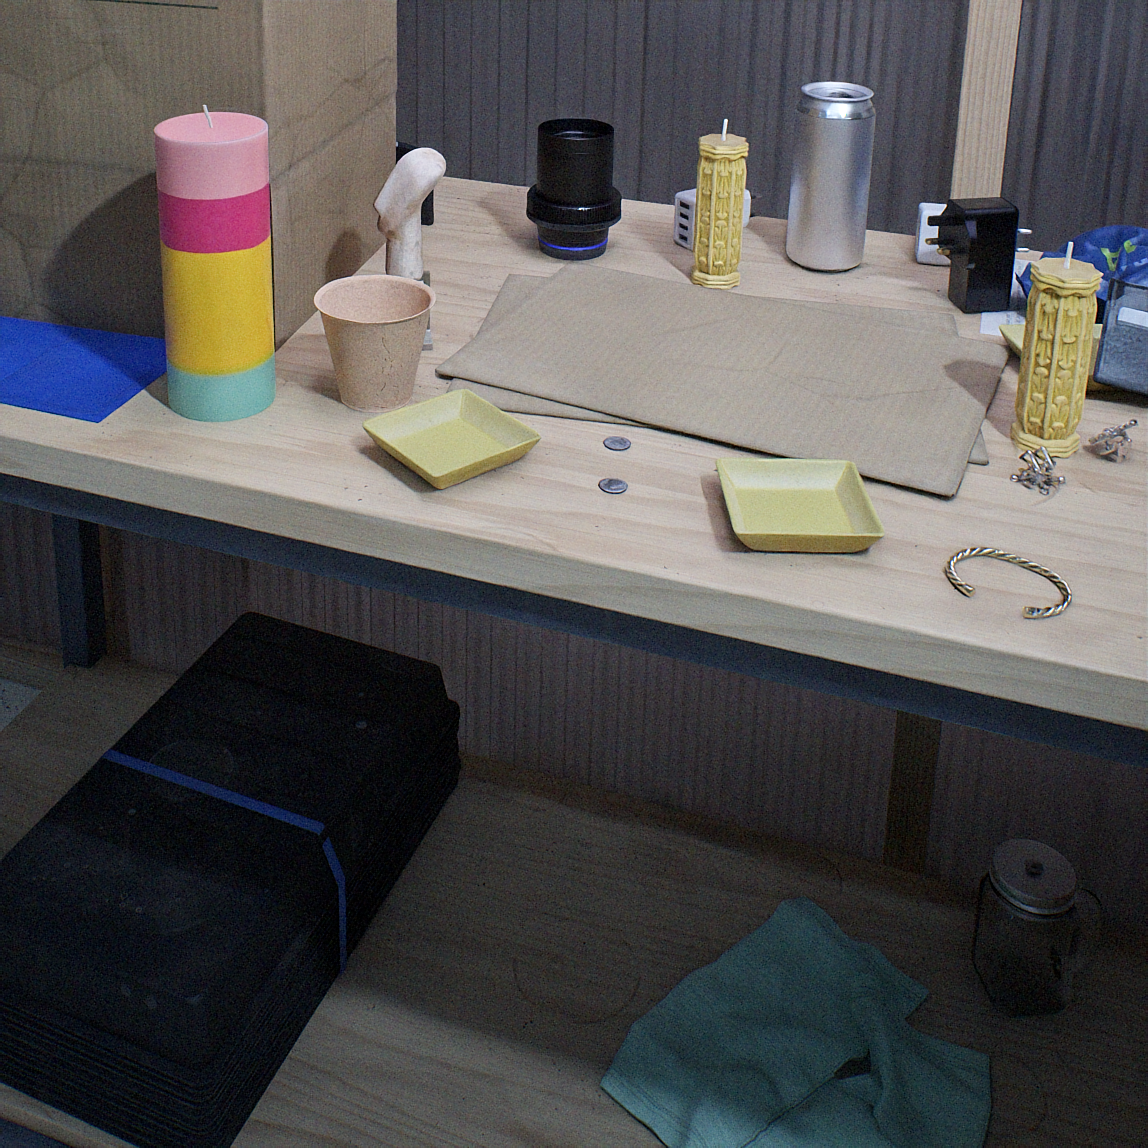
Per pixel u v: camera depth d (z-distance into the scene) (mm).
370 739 1441
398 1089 1242
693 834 1525
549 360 1062
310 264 1141
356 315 1038
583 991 1338
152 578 2270
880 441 950
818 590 801
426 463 923
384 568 930
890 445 945
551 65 5523
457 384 1033
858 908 1432
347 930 1367
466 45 5838
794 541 825
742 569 820
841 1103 1203
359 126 1222
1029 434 952
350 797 1369
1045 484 909
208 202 942
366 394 992
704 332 1110
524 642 2121
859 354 1078
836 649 788
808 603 790
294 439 962
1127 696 737
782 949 1378
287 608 2197
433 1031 1296
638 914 1423
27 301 1137
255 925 1223
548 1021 1307
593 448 953
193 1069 1150
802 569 821
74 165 1093
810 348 1088
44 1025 1202
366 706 1488
